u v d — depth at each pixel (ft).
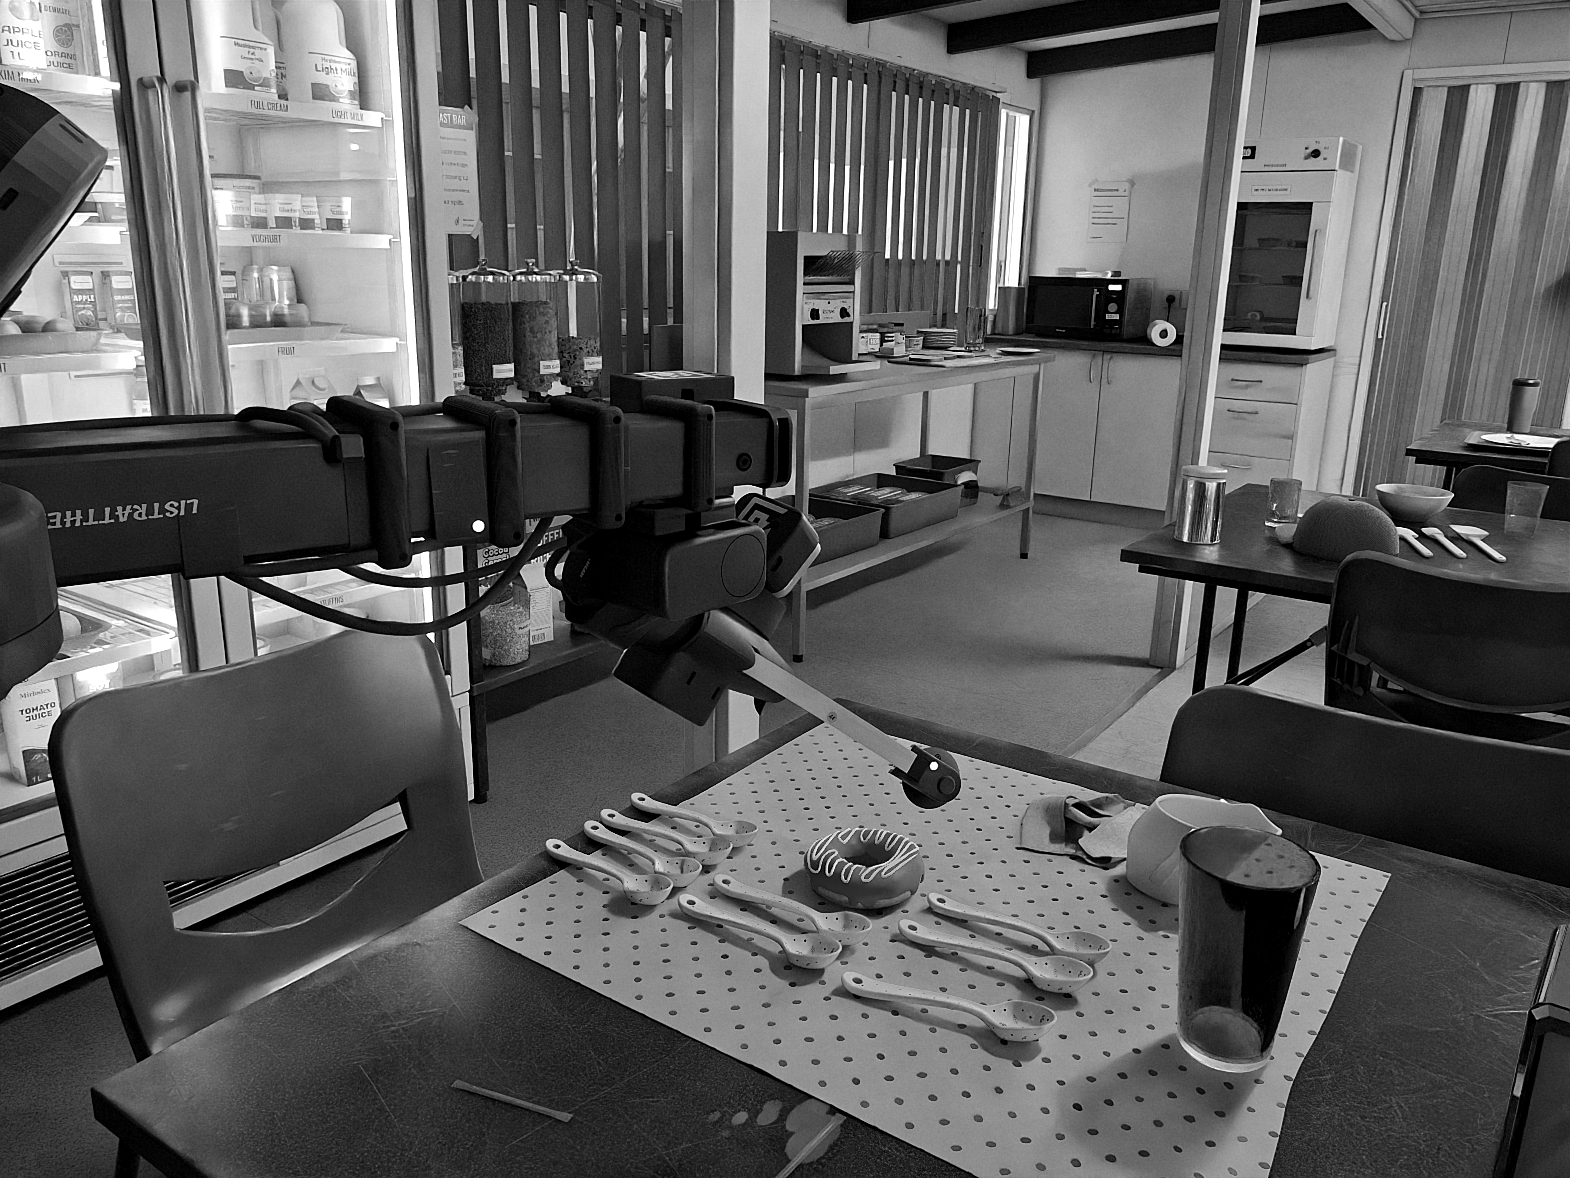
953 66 17.927
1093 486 19.483
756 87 5.360
